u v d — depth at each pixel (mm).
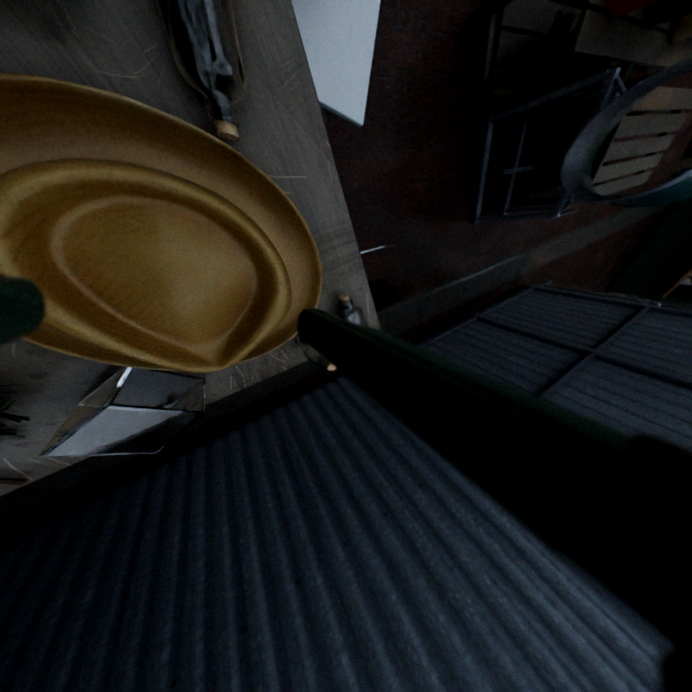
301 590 778
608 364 1445
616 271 4892
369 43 308
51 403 213
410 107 911
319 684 618
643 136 2063
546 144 1451
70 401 220
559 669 576
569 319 1914
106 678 684
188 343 166
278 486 1080
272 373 338
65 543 1024
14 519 1032
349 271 305
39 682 698
